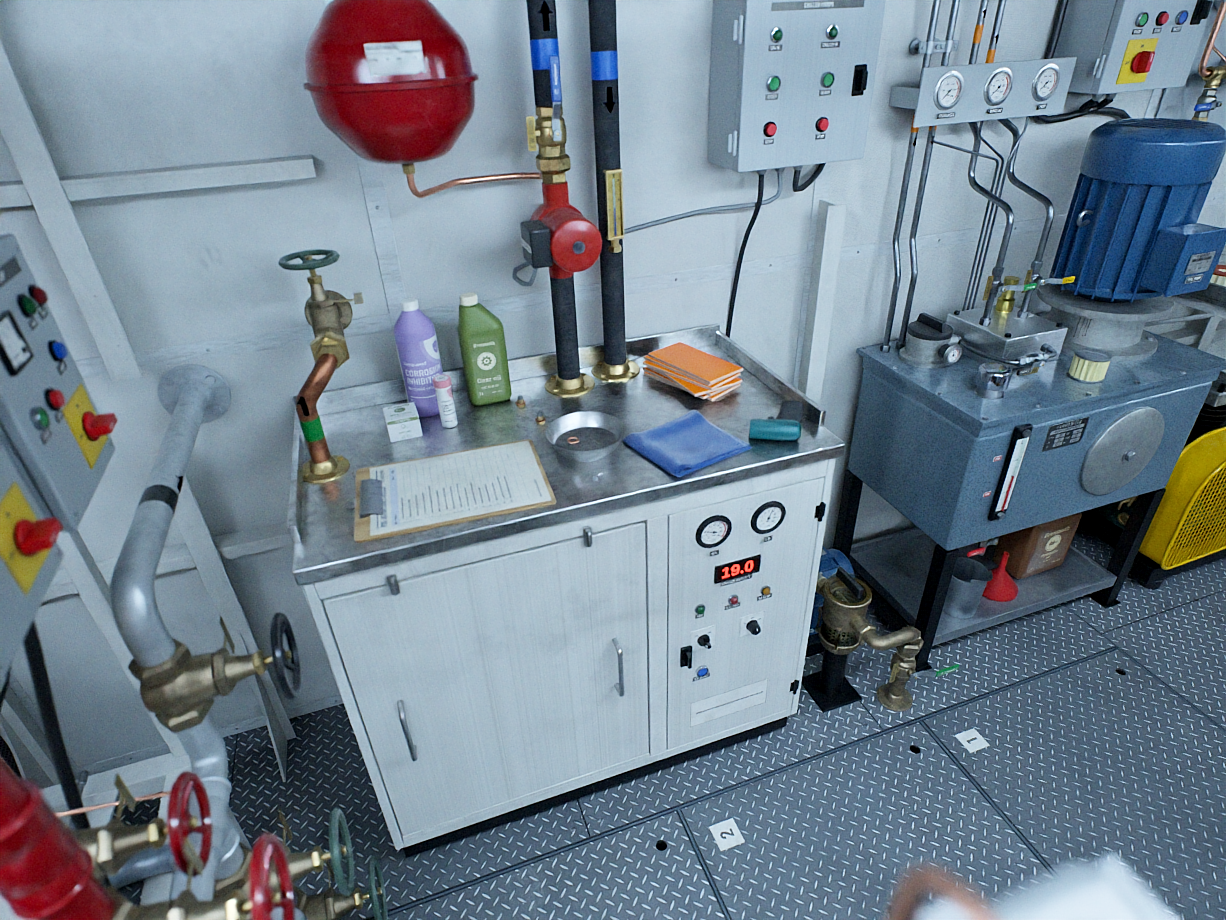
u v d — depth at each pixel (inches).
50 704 35.98
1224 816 62.91
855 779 67.23
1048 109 64.98
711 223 63.83
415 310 54.79
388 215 54.40
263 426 59.32
